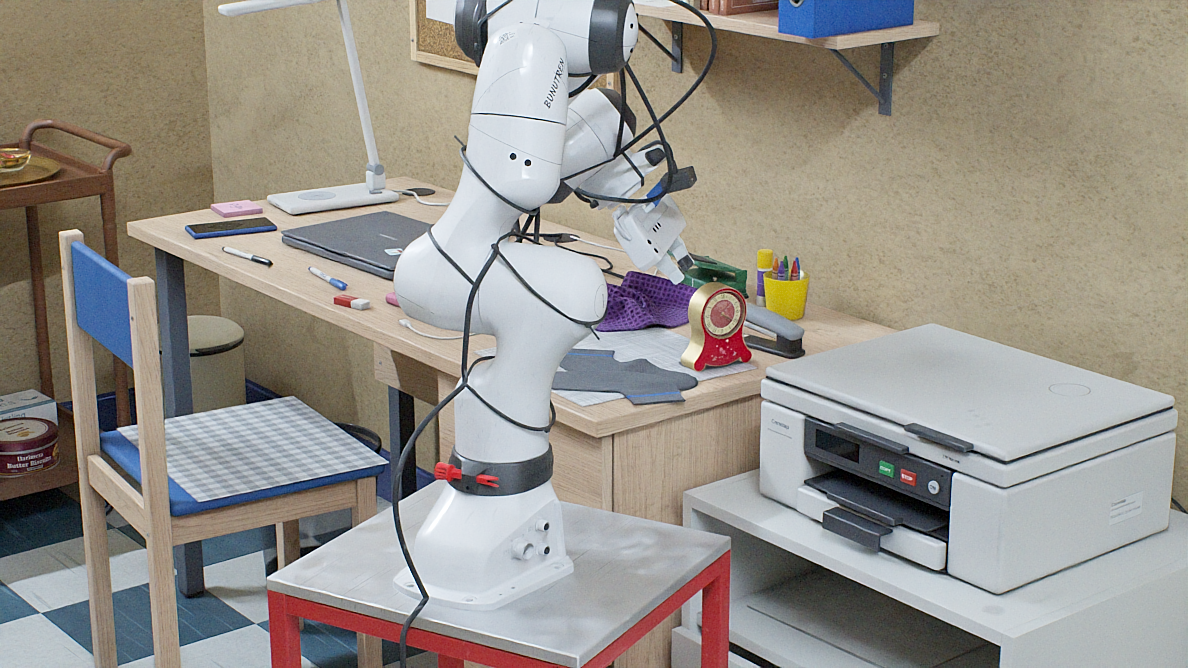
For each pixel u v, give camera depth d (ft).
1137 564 8.405
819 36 9.184
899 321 10.194
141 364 10.271
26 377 15.239
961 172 9.681
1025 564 8.130
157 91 15.359
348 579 7.745
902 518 8.384
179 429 11.646
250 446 11.374
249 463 11.119
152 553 10.585
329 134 14.292
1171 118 8.679
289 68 14.564
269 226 12.053
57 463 14.095
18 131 14.747
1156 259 8.878
